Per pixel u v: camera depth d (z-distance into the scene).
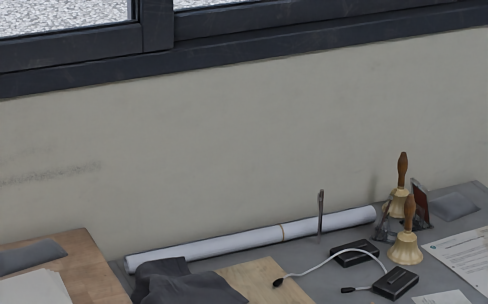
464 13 2.461
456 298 2.217
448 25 2.455
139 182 2.290
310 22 2.343
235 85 2.292
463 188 2.662
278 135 2.397
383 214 2.535
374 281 2.271
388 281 2.220
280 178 2.450
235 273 2.225
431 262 2.344
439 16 2.433
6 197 2.168
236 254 2.360
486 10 2.485
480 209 2.562
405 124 2.544
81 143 2.190
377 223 2.496
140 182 2.291
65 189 2.219
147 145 2.260
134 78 2.181
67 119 2.154
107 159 2.232
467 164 2.687
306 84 2.371
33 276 2.073
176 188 2.338
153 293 2.110
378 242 2.417
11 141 2.121
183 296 2.134
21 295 2.014
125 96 2.189
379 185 2.589
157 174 2.301
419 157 2.607
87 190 2.243
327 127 2.447
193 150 2.315
